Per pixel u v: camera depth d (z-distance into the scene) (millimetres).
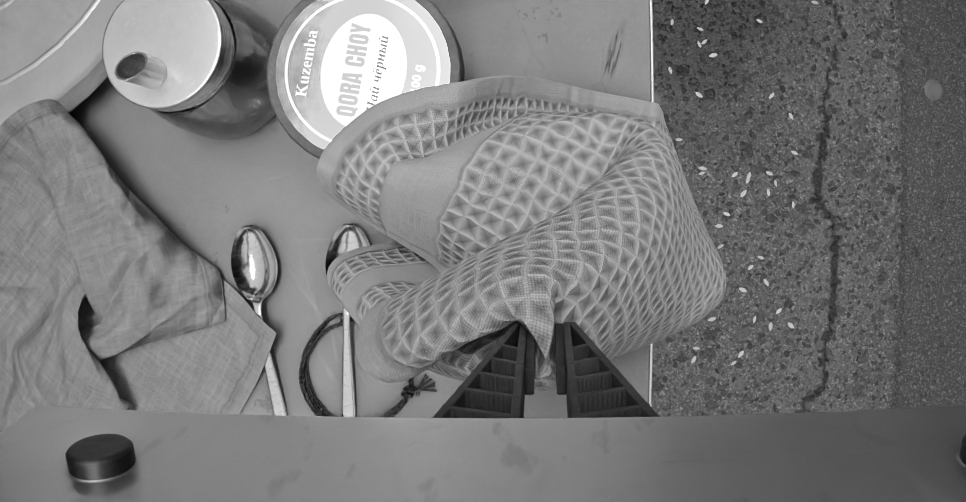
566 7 467
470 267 224
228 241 481
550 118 333
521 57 470
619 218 242
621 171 272
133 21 362
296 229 480
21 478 62
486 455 67
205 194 478
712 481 61
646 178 270
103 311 461
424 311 220
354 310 365
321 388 488
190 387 487
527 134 324
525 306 187
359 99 349
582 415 137
